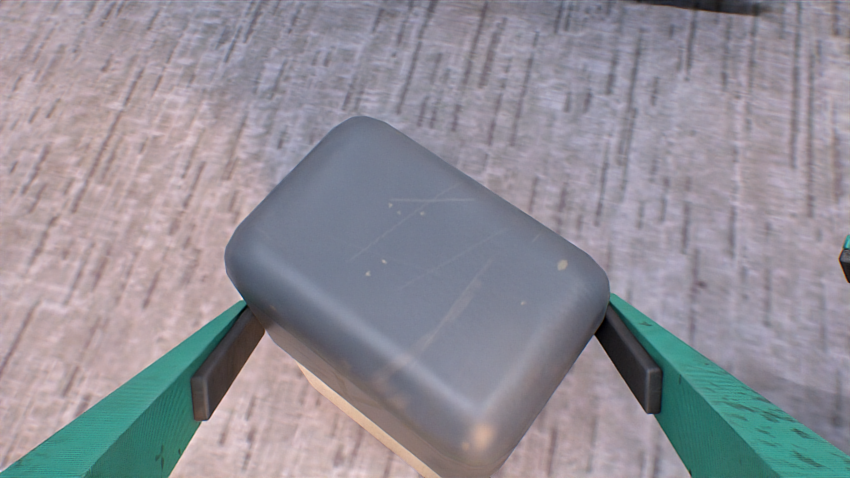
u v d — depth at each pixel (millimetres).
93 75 216
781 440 65
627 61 215
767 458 62
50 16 227
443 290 97
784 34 219
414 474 166
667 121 206
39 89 214
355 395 109
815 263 186
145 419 75
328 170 106
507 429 91
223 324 106
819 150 201
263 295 101
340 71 215
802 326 179
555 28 221
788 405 171
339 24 223
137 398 79
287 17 225
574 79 213
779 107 207
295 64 217
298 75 215
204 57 219
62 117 210
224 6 227
